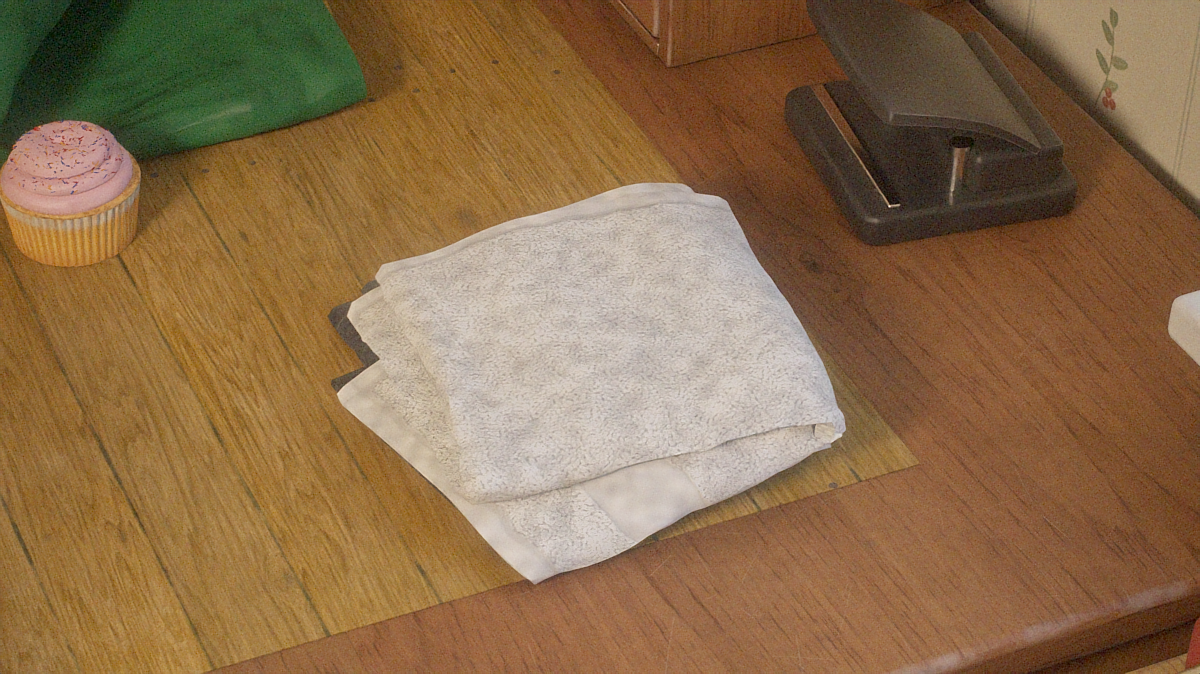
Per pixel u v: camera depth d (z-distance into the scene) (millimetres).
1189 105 1330
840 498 1152
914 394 1205
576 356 1132
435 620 1092
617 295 1163
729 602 1103
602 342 1138
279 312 1240
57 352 1215
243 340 1224
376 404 1160
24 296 1245
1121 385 1213
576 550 1106
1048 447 1180
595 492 1114
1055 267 1278
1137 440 1184
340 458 1164
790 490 1154
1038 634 1095
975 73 1311
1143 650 1155
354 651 1078
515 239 1194
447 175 1324
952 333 1238
